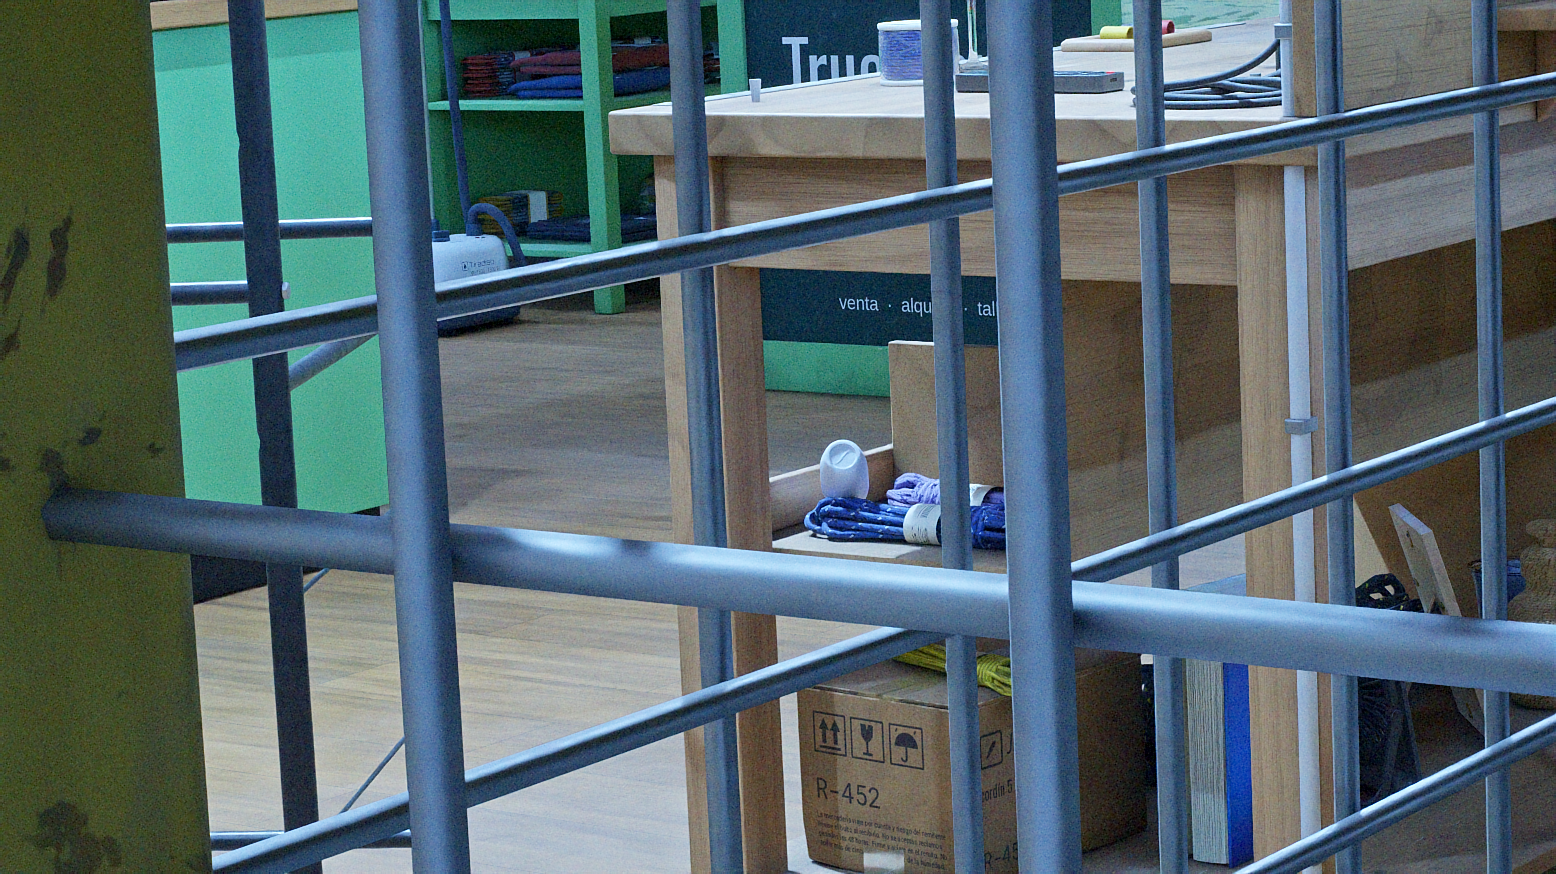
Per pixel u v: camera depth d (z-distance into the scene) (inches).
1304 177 118.64
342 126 238.65
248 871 12.15
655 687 203.84
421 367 8.19
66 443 9.16
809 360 304.75
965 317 295.80
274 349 12.11
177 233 140.92
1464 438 18.90
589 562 8.11
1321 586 120.91
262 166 120.76
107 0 9.18
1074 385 128.93
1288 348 119.89
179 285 121.96
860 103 131.17
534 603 227.41
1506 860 19.86
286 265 235.33
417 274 8.16
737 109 131.13
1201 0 279.19
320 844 12.41
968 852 15.79
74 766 9.24
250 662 214.87
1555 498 164.94
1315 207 119.20
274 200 121.19
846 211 14.62
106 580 9.29
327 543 8.56
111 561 9.30
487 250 352.51
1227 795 135.27
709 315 14.14
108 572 9.29
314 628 223.26
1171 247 122.52
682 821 176.31
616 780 184.44
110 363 9.26
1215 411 136.65
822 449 277.49
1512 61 127.51
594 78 355.90
